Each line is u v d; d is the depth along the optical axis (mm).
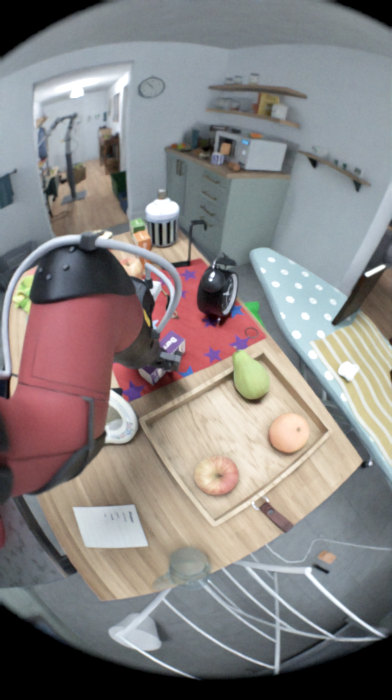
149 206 659
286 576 735
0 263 1630
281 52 755
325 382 564
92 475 344
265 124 1462
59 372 133
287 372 532
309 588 649
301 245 1855
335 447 431
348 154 1069
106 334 172
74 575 546
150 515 320
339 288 1740
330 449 428
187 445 408
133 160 1863
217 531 315
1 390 1156
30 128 907
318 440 414
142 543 276
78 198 2918
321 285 784
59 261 147
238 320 603
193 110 1652
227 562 273
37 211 1641
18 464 68
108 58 701
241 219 1736
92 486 331
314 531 933
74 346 144
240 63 1109
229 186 1445
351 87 664
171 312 279
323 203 1470
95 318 162
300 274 802
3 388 1170
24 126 842
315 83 837
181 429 426
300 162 1435
